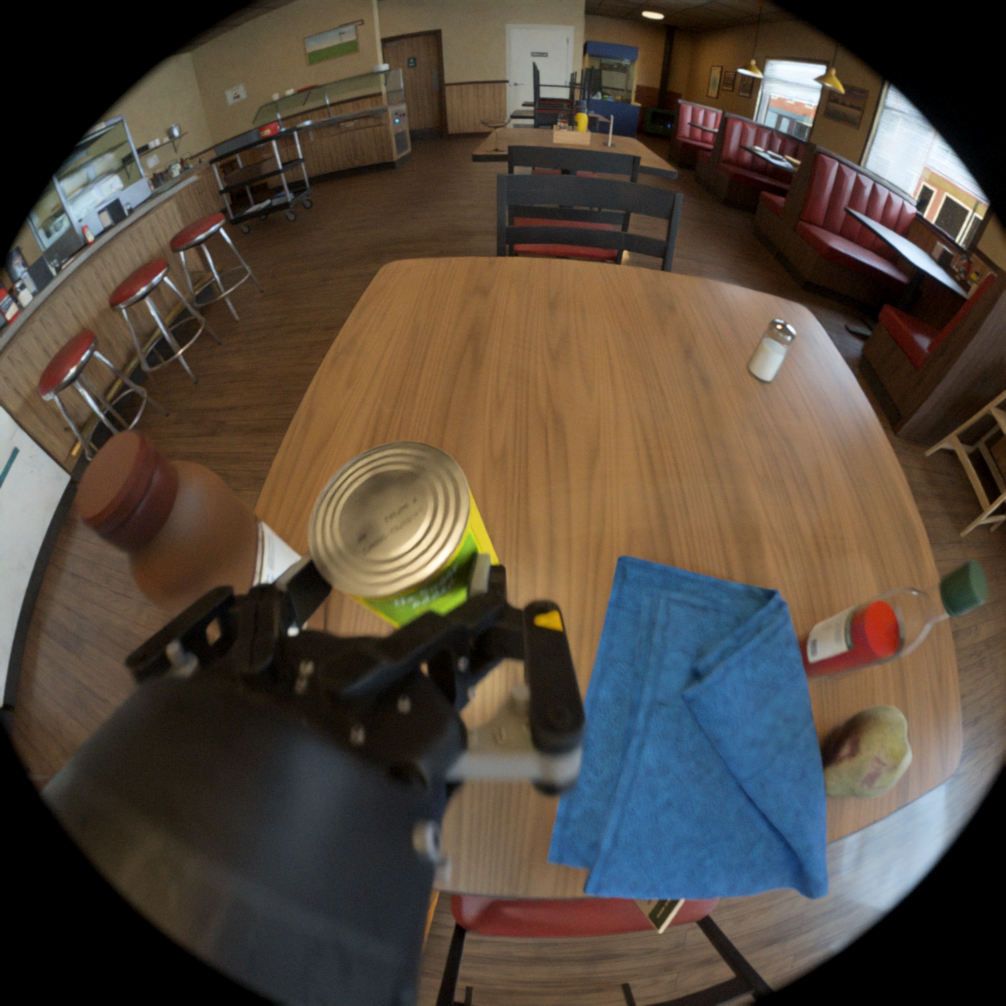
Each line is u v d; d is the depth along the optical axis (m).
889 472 0.349
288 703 0.078
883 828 0.561
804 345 0.469
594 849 0.187
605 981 0.458
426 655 0.097
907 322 1.220
